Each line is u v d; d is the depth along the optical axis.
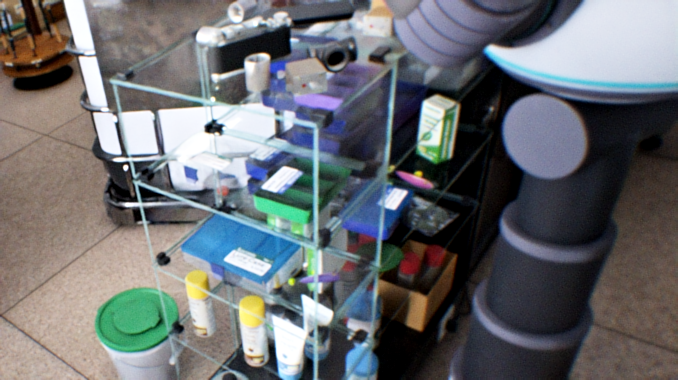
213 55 0.853
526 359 0.753
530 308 0.717
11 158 3.059
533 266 0.684
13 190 2.783
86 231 2.403
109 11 1.817
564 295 0.688
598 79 0.486
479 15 0.439
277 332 1.114
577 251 0.647
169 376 1.727
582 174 0.603
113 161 2.180
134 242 2.285
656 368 1.477
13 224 2.543
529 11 0.445
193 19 1.777
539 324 0.724
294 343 1.091
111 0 1.794
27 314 2.057
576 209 0.628
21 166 2.967
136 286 2.075
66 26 4.828
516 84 1.467
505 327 0.750
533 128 0.596
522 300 0.718
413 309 1.526
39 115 3.447
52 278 2.195
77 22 1.920
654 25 0.440
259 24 0.844
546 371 0.757
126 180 2.264
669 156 2.136
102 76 1.963
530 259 0.682
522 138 0.613
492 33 0.457
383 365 1.486
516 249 0.693
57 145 3.087
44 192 2.717
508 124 0.622
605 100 0.519
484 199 1.519
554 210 0.641
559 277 0.674
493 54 0.563
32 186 2.782
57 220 2.507
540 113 0.583
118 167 2.233
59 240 2.385
